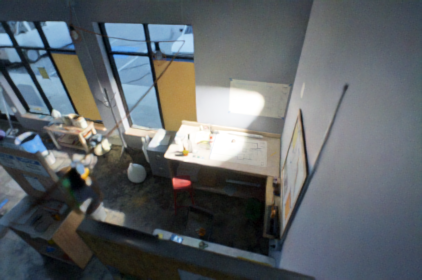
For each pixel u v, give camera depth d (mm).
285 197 2478
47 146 5251
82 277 3033
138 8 3143
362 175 875
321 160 1435
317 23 2161
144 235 1430
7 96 5211
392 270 619
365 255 766
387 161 724
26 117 5542
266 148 3686
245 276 1230
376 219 736
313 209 1444
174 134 4362
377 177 768
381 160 760
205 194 4093
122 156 4928
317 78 1860
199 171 3876
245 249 3297
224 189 3876
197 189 4185
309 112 1984
